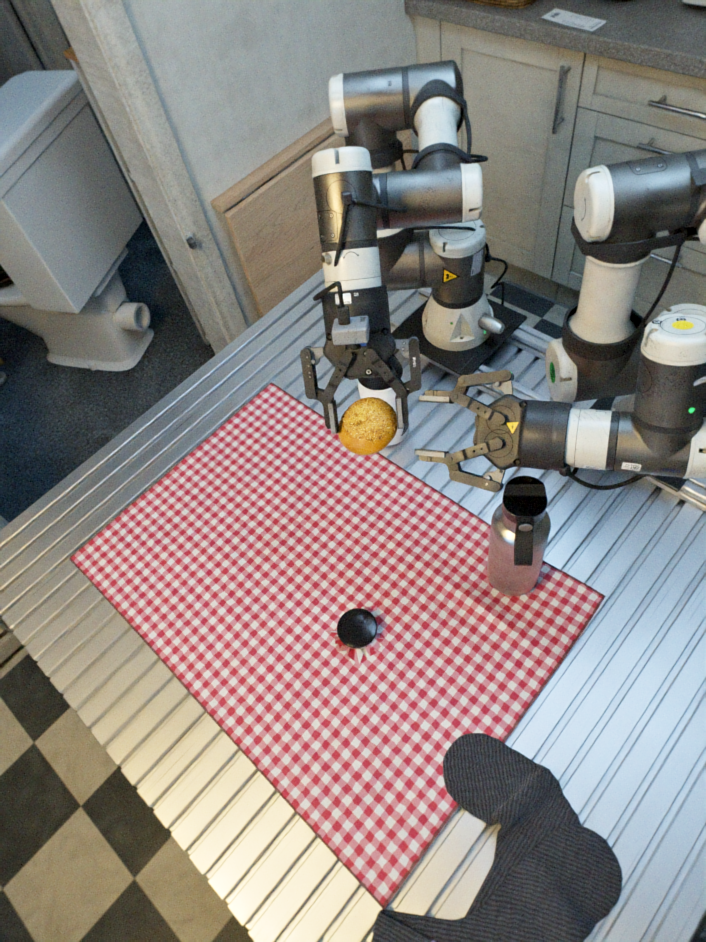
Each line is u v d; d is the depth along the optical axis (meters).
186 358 2.359
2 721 1.680
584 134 1.681
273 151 1.648
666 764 0.750
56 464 2.155
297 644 0.891
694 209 0.639
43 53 2.351
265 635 0.904
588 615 0.859
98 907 1.413
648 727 0.774
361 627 0.867
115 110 1.346
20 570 1.022
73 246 1.878
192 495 1.058
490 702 0.814
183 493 1.063
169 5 1.269
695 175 0.621
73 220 1.863
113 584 0.984
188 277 1.727
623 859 0.704
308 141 1.671
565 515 0.947
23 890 1.452
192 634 0.920
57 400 2.326
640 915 0.675
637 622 0.846
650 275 1.853
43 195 1.742
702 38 1.387
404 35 1.789
